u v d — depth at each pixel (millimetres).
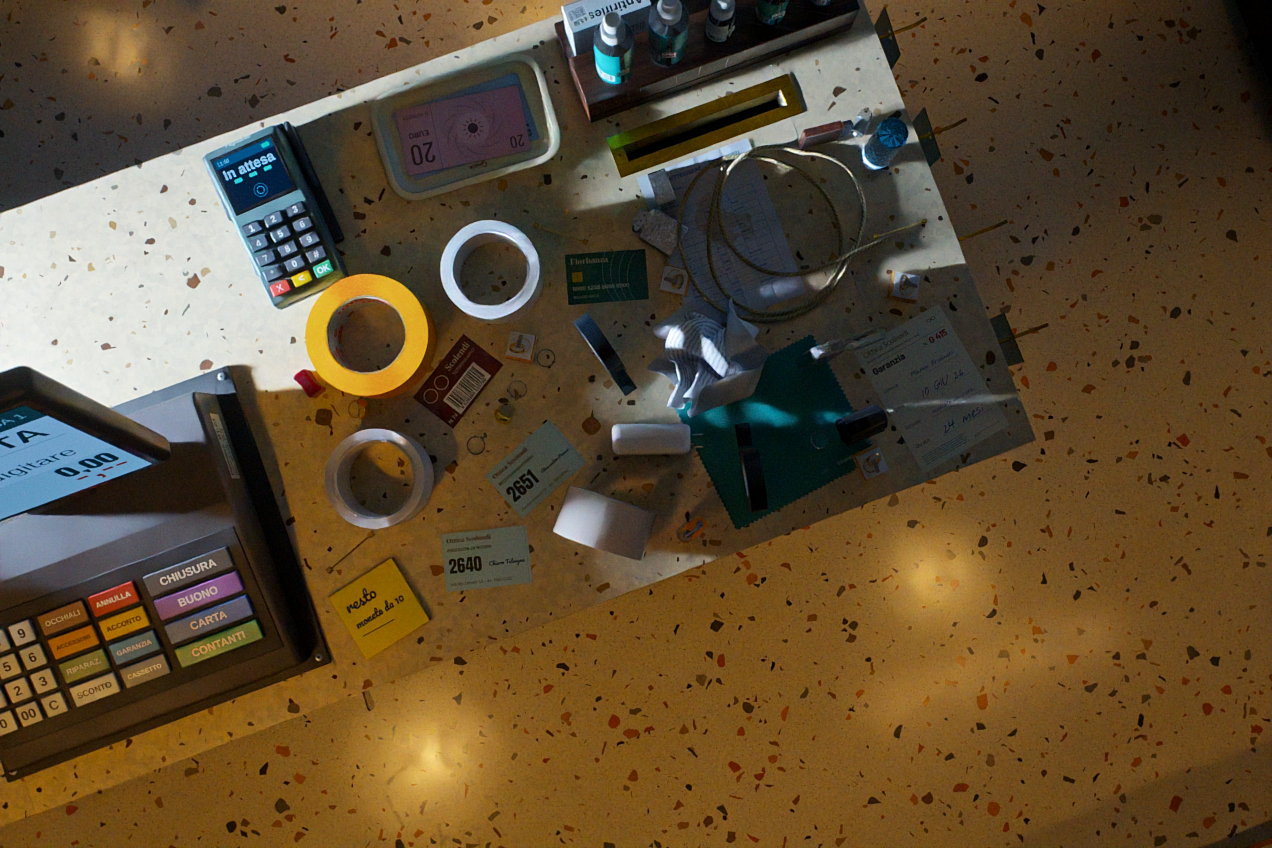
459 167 1155
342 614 1119
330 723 2022
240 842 2007
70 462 900
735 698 2030
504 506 1136
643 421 1143
